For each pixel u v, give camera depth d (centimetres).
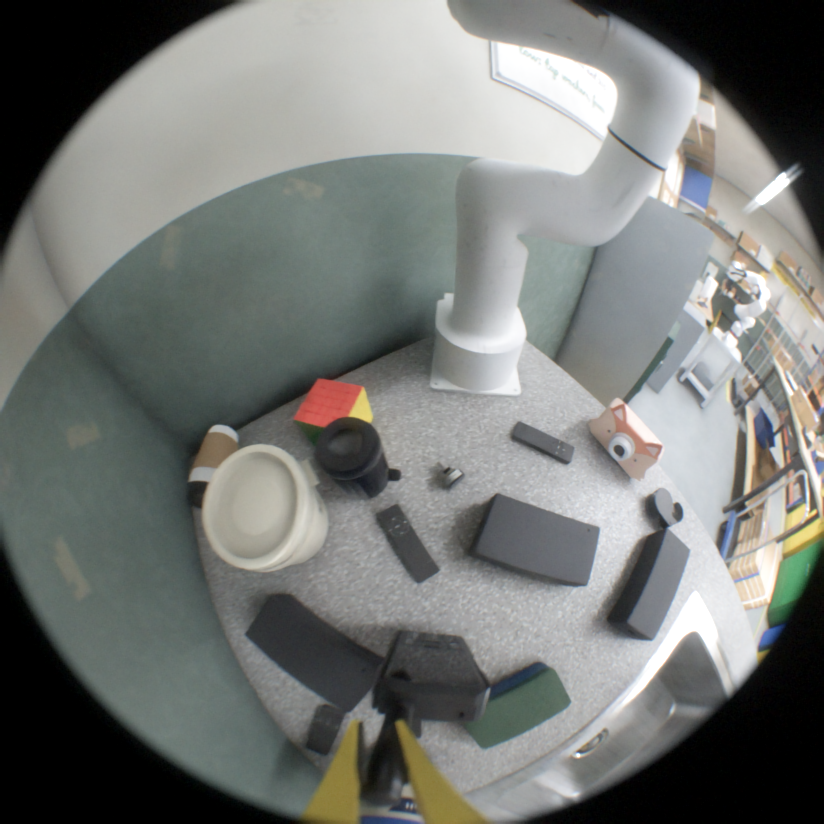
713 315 202.3
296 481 19.1
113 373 16.2
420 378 36.5
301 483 18.9
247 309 25.1
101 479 10.4
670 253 35.9
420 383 35.9
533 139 23.8
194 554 19.6
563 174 14.0
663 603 11.0
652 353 56.1
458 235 22.3
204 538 21.9
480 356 28.9
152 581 10.7
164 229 12.6
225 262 19.7
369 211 24.9
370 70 10.0
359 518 24.7
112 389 15.6
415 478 27.4
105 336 13.4
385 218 26.6
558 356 95.6
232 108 7.6
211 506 17.6
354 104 13.4
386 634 17.0
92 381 12.0
